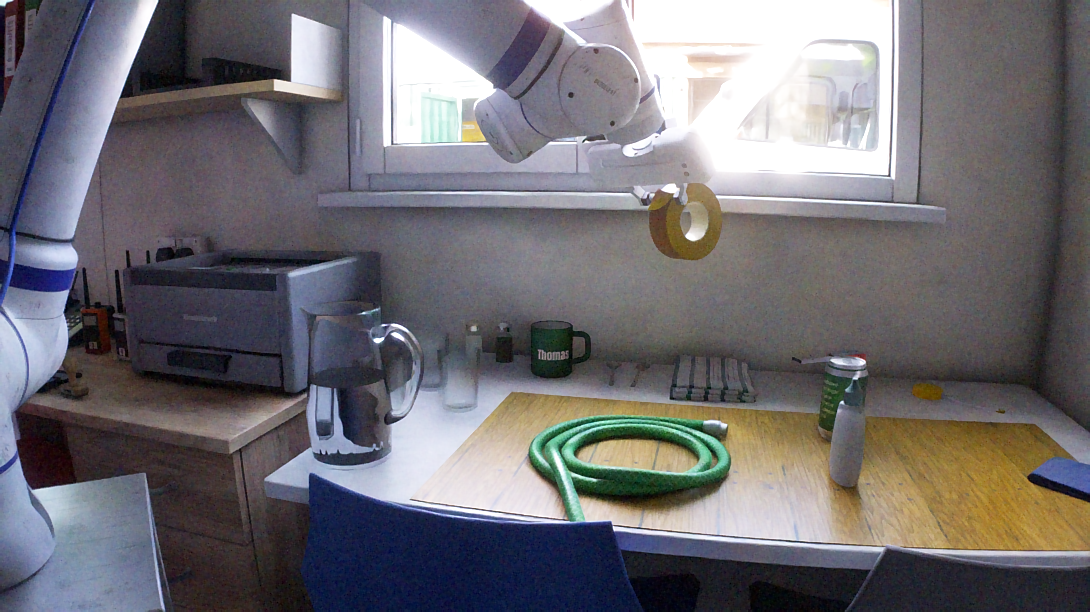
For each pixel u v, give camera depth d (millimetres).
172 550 1079
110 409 1072
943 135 1208
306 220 1545
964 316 1260
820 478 864
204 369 1176
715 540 723
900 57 1202
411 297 1520
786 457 934
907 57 1199
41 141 622
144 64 1406
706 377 1249
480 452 955
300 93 1307
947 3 1156
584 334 1338
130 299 1225
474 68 720
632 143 973
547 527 617
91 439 1078
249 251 1492
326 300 1254
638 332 1419
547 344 1298
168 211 1636
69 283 731
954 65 1177
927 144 1219
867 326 1310
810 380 1299
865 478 858
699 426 1018
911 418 1075
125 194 1661
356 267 1359
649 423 1029
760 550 712
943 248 1247
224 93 1247
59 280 702
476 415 1107
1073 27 1072
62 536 655
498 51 693
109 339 1439
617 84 728
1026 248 1207
